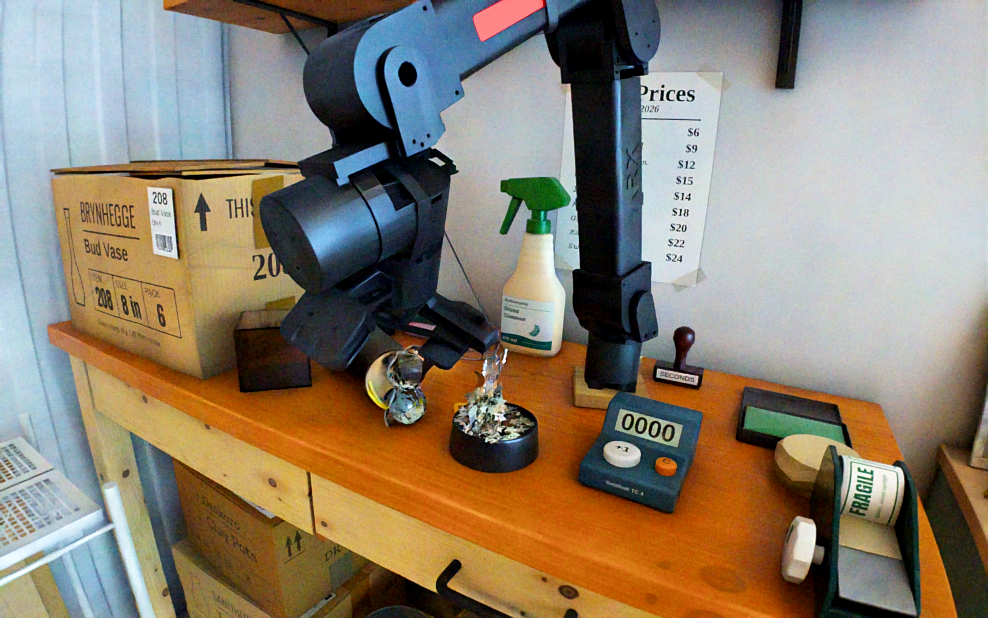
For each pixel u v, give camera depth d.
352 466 0.450
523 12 0.337
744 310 0.674
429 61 0.290
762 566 0.338
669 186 0.682
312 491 0.531
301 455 0.483
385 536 0.490
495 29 0.324
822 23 0.549
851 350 0.619
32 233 0.787
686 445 0.432
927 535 0.360
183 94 0.979
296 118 0.982
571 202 0.754
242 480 0.597
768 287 0.652
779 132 0.603
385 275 0.356
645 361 0.722
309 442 0.479
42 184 0.785
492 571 0.432
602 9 0.408
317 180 0.283
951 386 0.567
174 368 0.624
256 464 0.573
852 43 0.539
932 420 0.586
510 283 0.720
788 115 0.593
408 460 0.457
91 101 0.828
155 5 0.880
